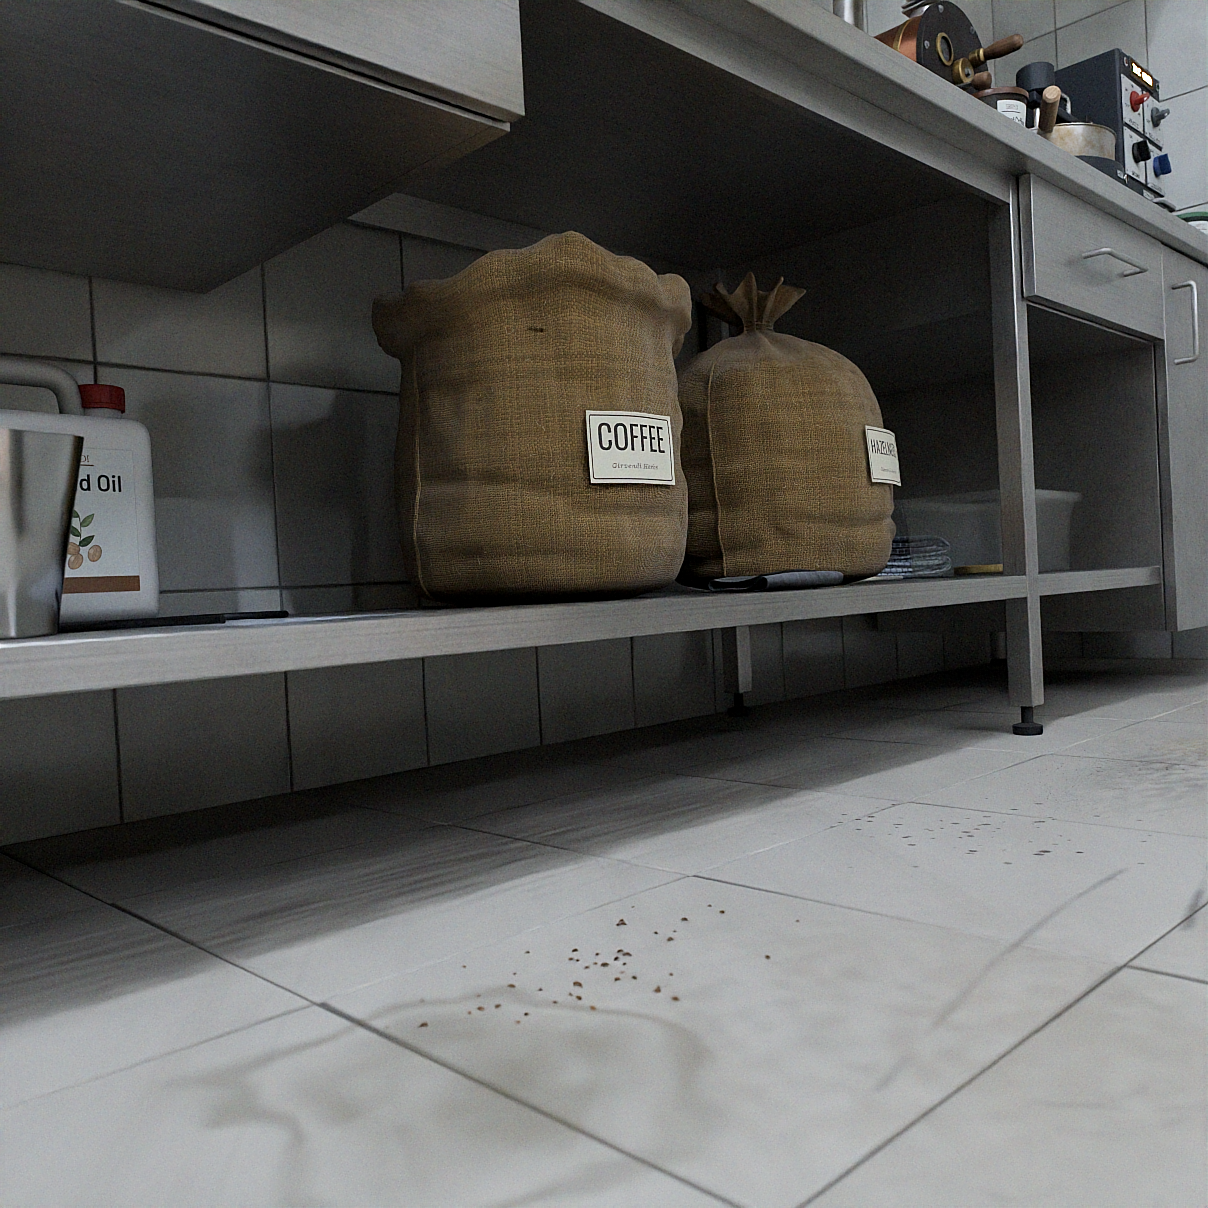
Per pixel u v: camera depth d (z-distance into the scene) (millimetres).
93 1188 440
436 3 771
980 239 1509
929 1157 431
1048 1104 468
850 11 2019
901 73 1174
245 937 761
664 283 1107
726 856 915
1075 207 1557
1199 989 585
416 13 759
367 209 1378
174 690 1225
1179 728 1473
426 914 794
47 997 662
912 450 2149
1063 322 1612
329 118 803
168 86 741
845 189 1484
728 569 1359
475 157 1310
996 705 1814
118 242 1050
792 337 1398
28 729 1117
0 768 1098
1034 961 638
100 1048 580
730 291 1828
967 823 989
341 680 1374
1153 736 1418
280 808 1230
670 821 1060
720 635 1903
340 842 1043
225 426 1274
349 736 1380
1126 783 1130
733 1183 419
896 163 1399
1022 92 1493
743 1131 458
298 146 850
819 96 1144
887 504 1383
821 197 1510
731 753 1456
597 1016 589
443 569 1071
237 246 1080
